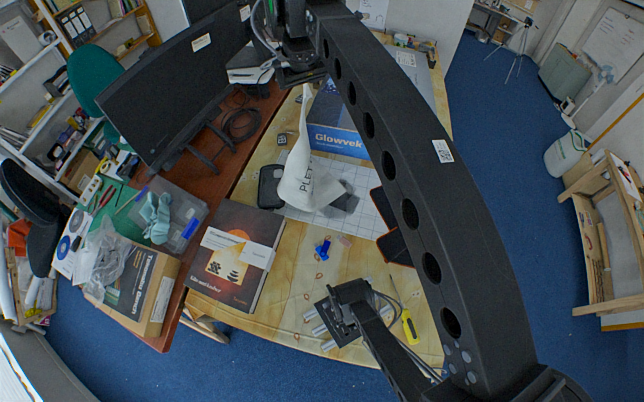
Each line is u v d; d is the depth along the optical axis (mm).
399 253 655
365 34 137
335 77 150
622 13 1051
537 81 2883
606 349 873
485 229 85
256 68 930
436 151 99
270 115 930
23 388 385
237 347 1114
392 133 101
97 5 1071
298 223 707
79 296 1115
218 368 1040
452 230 84
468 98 2286
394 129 102
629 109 973
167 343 510
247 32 829
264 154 835
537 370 57
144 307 473
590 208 1367
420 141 101
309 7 155
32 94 846
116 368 920
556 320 1103
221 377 1015
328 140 786
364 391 1010
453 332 86
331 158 832
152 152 543
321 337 547
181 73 517
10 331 615
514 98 2429
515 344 65
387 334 280
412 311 580
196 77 577
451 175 94
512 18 2832
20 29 516
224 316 563
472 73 2623
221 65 648
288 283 618
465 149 1873
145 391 887
